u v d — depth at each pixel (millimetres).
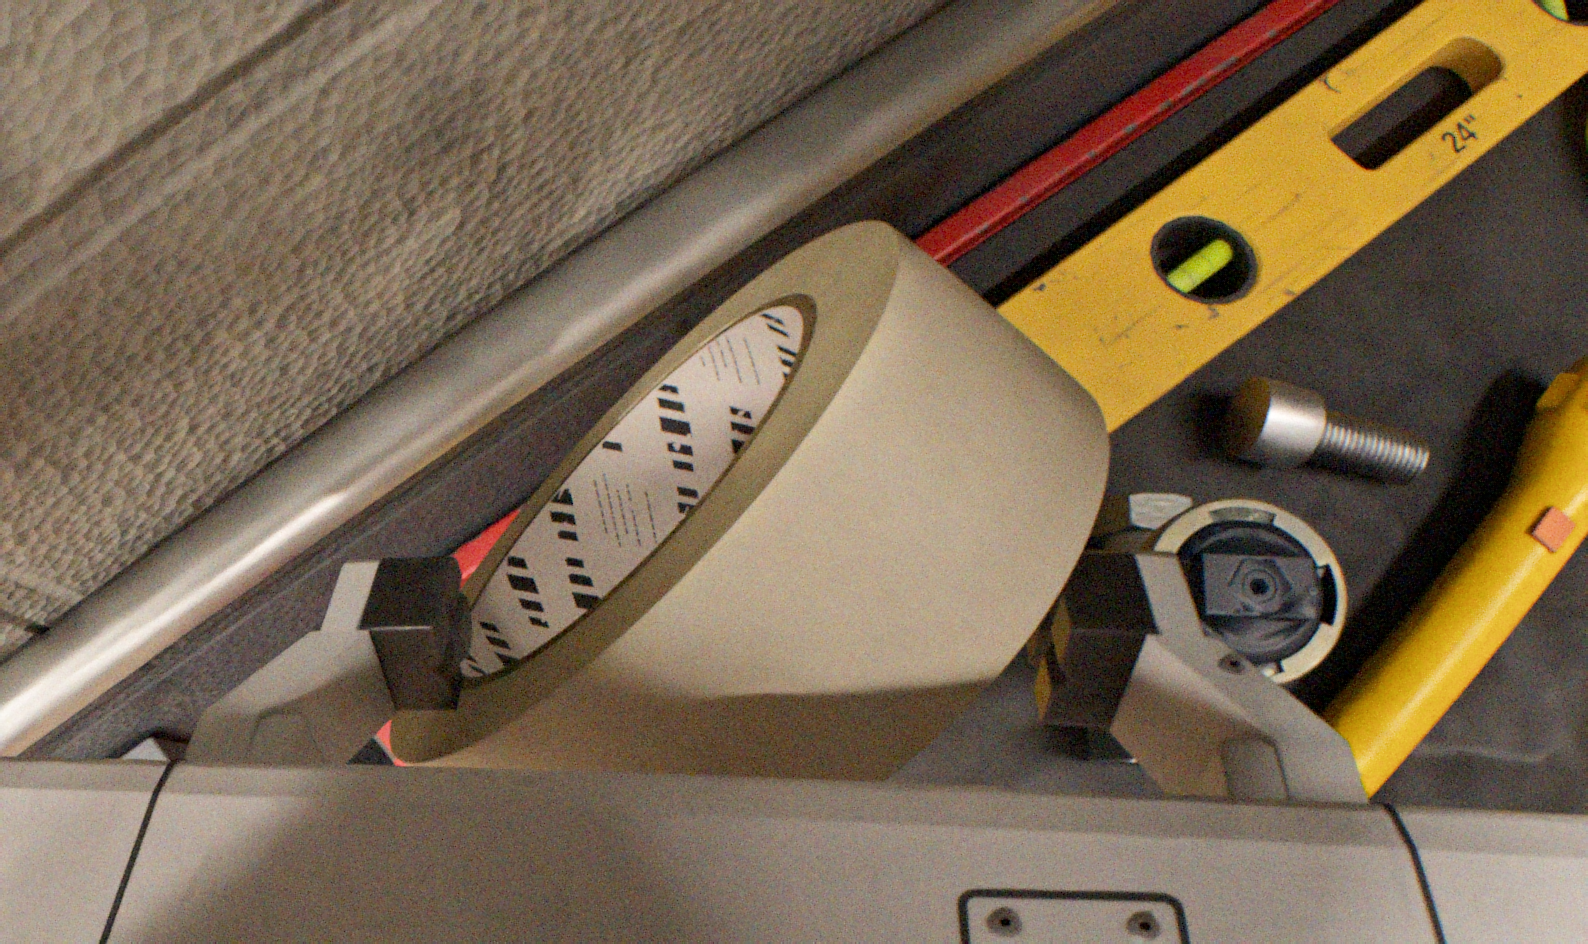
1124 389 303
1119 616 106
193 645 375
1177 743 105
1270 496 302
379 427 259
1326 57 278
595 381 336
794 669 119
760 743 125
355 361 254
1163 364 298
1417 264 273
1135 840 84
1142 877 82
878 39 217
